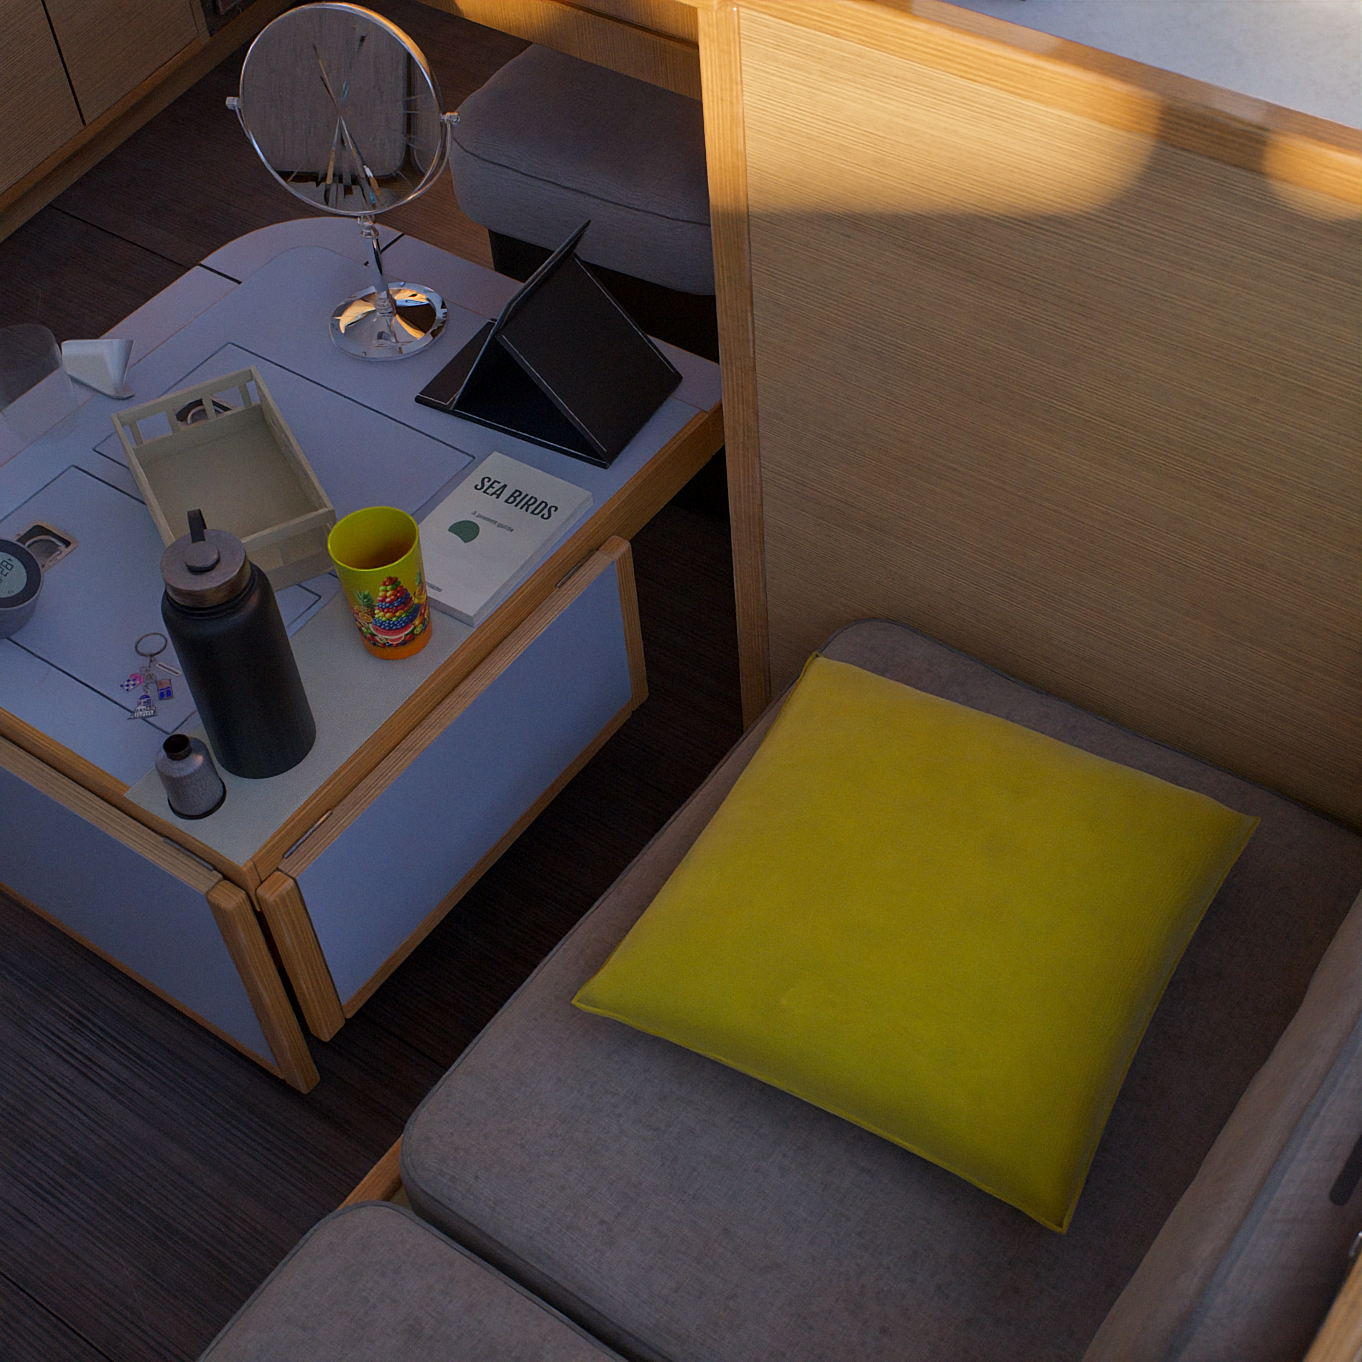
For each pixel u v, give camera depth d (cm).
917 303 150.5
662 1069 145.2
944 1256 134.6
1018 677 173.1
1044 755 149.7
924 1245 135.2
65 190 301.9
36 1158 193.7
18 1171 192.8
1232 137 123.7
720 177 154.0
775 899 141.8
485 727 184.6
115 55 295.5
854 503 170.9
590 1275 136.3
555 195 215.7
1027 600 165.6
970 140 137.1
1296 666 151.8
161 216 296.0
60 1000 205.6
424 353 210.1
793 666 193.1
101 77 294.4
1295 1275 90.0
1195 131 125.0
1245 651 154.1
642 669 206.5
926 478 163.1
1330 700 152.0
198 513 161.1
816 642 188.1
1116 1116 140.6
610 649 198.7
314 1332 134.4
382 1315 134.5
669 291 221.6
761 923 140.9
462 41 323.3
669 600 238.0
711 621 235.4
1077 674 168.1
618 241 215.4
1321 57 131.5
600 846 214.5
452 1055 198.5
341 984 182.3
